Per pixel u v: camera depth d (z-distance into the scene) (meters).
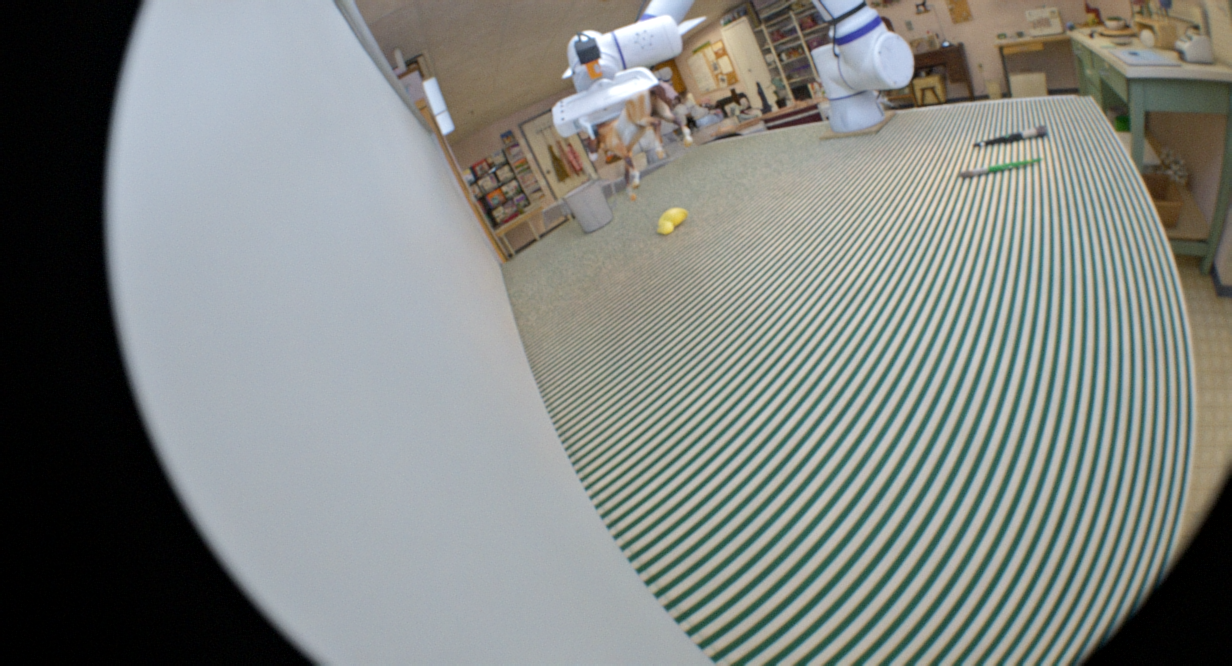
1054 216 0.311
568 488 0.245
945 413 0.213
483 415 0.210
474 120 4.369
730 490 0.240
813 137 1.184
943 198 0.499
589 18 2.928
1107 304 0.168
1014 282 0.280
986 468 0.147
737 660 0.087
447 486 0.100
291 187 0.094
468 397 0.208
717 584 0.156
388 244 0.224
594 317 0.643
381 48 1.257
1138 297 0.138
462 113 3.639
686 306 0.557
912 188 0.577
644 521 0.231
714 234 0.777
